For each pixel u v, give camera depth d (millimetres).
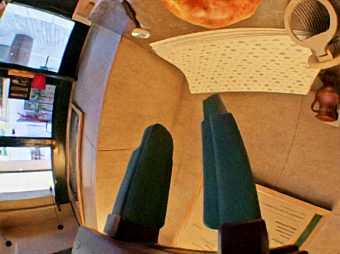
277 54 293
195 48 443
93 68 691
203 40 378
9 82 602
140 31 399
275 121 522
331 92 253
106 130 550
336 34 106
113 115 558
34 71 696
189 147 835
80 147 747
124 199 57
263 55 332
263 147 556
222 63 501
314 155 389
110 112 542
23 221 822
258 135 575
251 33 264
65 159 1308
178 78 827
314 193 363
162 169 84
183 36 392
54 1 639
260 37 259
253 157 585
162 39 443
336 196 281
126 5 253
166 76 741
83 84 848
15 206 752
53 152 1156
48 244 825
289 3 120
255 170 572
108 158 591
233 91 664
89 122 632
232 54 403
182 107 883
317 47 121
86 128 672
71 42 1004
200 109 795
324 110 287
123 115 599
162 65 691
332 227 249
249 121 607
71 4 793
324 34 96
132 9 277
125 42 484
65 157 1305
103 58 576
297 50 228
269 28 220
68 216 1403
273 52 293
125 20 336
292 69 324
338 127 312
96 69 637
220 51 411
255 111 587
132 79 578
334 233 229
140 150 79
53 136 1150
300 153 436
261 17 199
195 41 398
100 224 621
